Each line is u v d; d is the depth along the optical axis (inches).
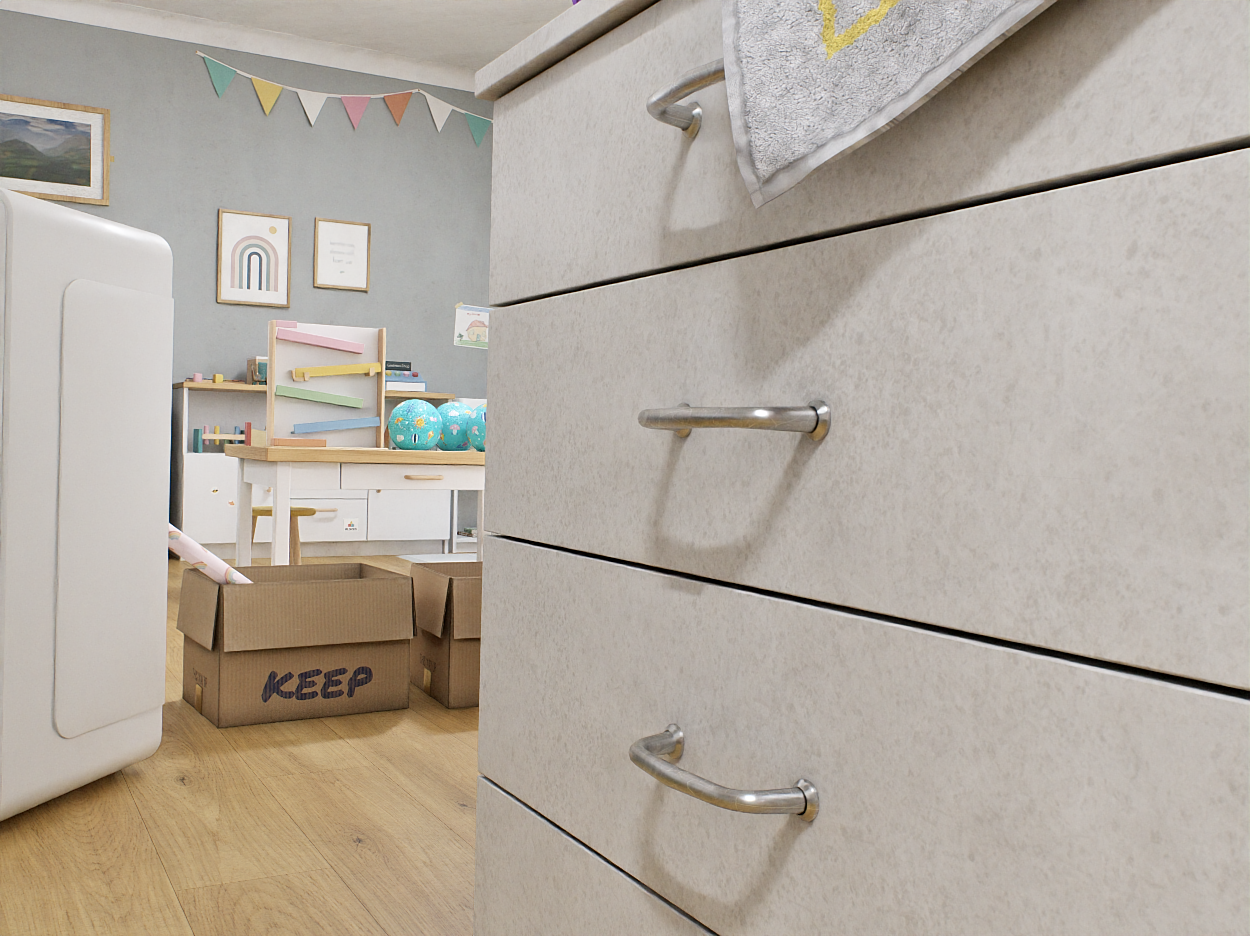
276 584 90.43
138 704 74.45
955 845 20.24
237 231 218.15
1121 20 17.55
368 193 230.26
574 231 33.30
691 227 27.91
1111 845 17.50
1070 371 18.27
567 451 33.49
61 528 66.69
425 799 72.79
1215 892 16.05
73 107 204.16
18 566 63.65
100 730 71.07
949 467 20.49
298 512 166.95
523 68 35.54
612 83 31.44
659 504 29.02
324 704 92.88
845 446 22.92
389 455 148.27
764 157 22.38
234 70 217.36
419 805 71.58
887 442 21.87
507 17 206.97
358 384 153.61
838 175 23.21
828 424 23.28
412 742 86.21
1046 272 18.70
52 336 65.65
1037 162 18.89
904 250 21.55
